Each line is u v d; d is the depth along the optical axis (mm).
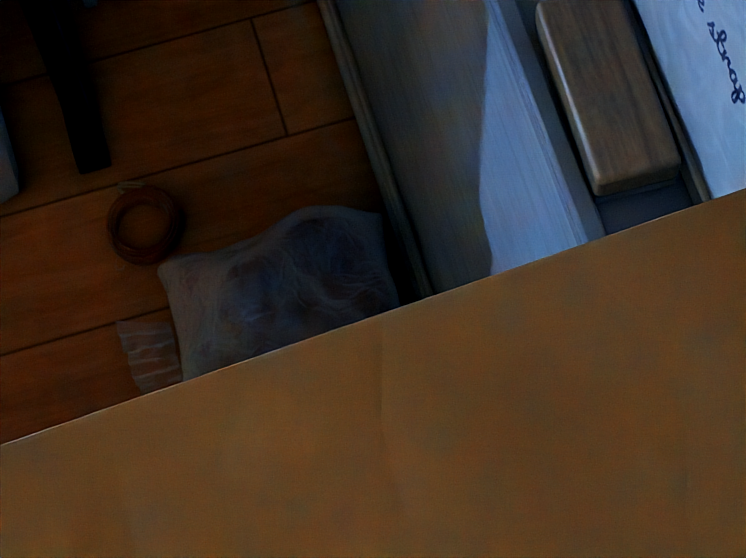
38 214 2360
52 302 2311
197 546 383
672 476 386
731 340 397
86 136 2369
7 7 2484
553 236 1333
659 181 879
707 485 385
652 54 895
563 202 894
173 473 390
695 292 402
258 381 397
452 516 384
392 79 2009
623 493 385
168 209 2319
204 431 393
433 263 2121
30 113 2419
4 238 2348
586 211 876
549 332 399
